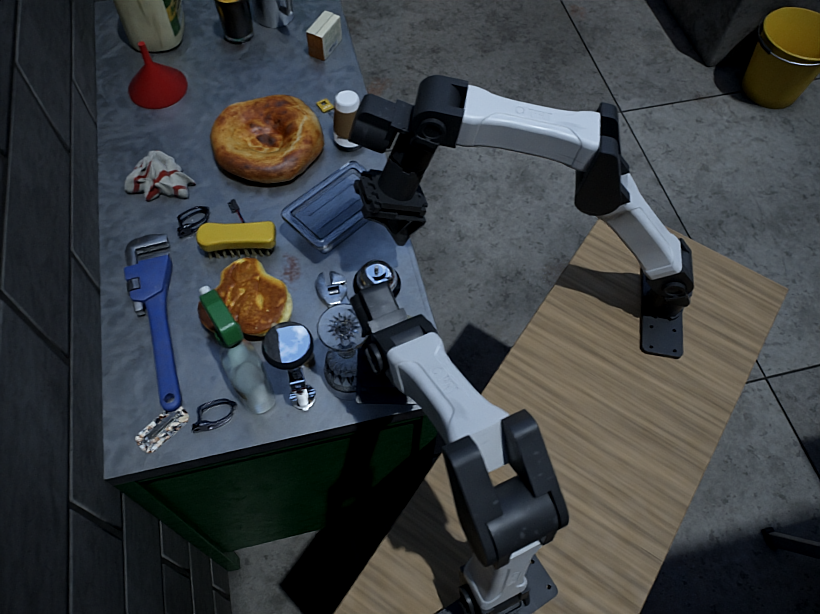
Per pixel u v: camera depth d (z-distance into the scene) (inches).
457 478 23.63
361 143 36.25
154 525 47.37
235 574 69.29
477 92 34.25
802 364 82.80
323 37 55.32
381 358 31.21
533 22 113.27
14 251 33.36
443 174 96.38
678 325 46.30
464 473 23.66
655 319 46.49
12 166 35.20
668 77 107.46
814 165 98.97
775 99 102.65
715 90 106.26
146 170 49.07
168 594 47.54
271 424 41.18
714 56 106.94
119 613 37.62
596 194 35.89
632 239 40.02
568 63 108.50
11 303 32.00
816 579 70.44
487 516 23.92
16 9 40.50
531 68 107.71
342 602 37.49
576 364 45.08
